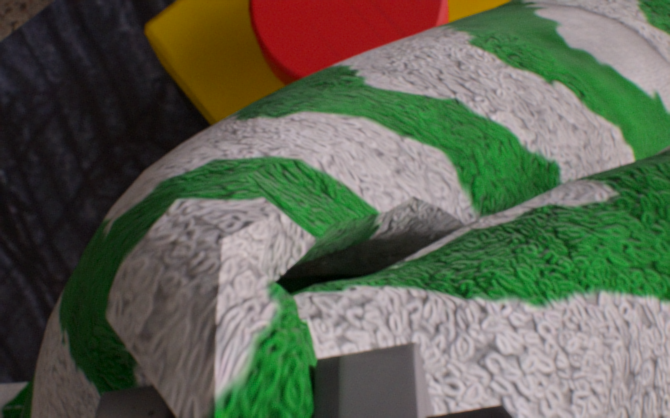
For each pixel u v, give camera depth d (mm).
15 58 410
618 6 214
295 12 319
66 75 407
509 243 136
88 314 120
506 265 132
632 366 134
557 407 128
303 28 318
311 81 167
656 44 204
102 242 130
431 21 316
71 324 139
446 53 177
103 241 129
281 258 116
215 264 104
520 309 130
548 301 131
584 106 178
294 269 178
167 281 104
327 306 121
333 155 135
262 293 105
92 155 400
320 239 127
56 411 154
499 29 192
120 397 108
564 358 130
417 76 166
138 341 105
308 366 107
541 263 134
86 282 131
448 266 133
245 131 143
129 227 119
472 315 126
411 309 124
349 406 101
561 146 170
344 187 132
